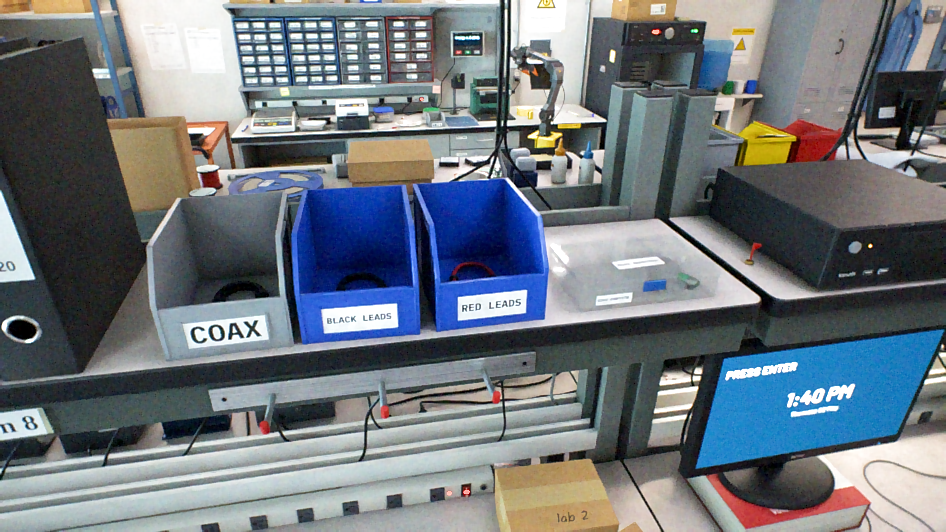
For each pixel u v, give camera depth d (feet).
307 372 2.220
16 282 1.865
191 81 12.695
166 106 12.823
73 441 4.235
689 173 3.309
